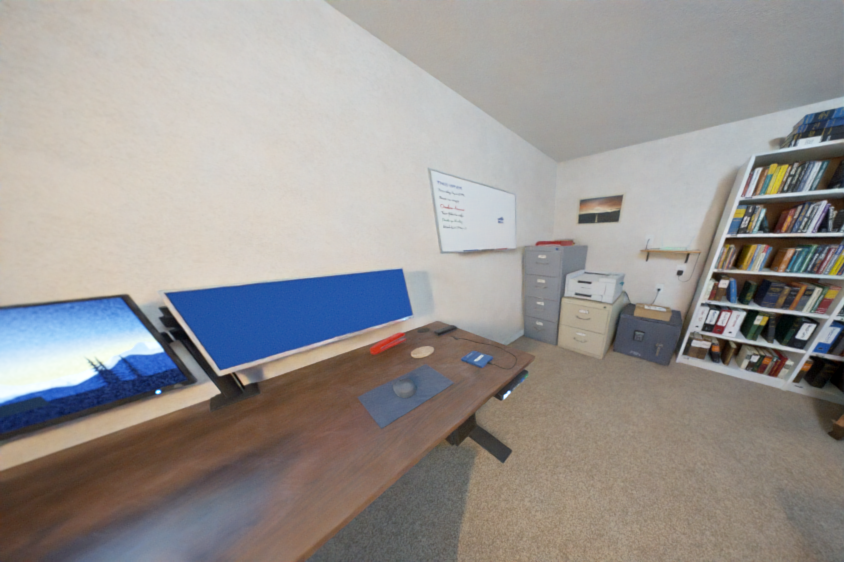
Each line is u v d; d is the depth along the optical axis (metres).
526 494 0.874
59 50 0.437
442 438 0.550
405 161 1.011
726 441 1.103
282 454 0.499
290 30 0.662
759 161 1.302
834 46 0.870
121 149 0.505
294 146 0.722
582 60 0.935
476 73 1.007
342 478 0.448
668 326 1.624
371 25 0.783
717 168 1.534
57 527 0.372
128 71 0.493
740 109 1.286
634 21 0.769
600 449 1.062
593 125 1.462
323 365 0.856
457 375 0.791
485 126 1.341
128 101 0.500
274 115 0.674
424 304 1.270
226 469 0.466
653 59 0.931
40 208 0.454
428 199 1.145
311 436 0.544
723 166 1.514
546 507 0.831
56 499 0.412
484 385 0.736
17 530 0.368
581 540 0.739
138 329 0.450
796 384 1.440
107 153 0.494
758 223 1.318
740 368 1.613
